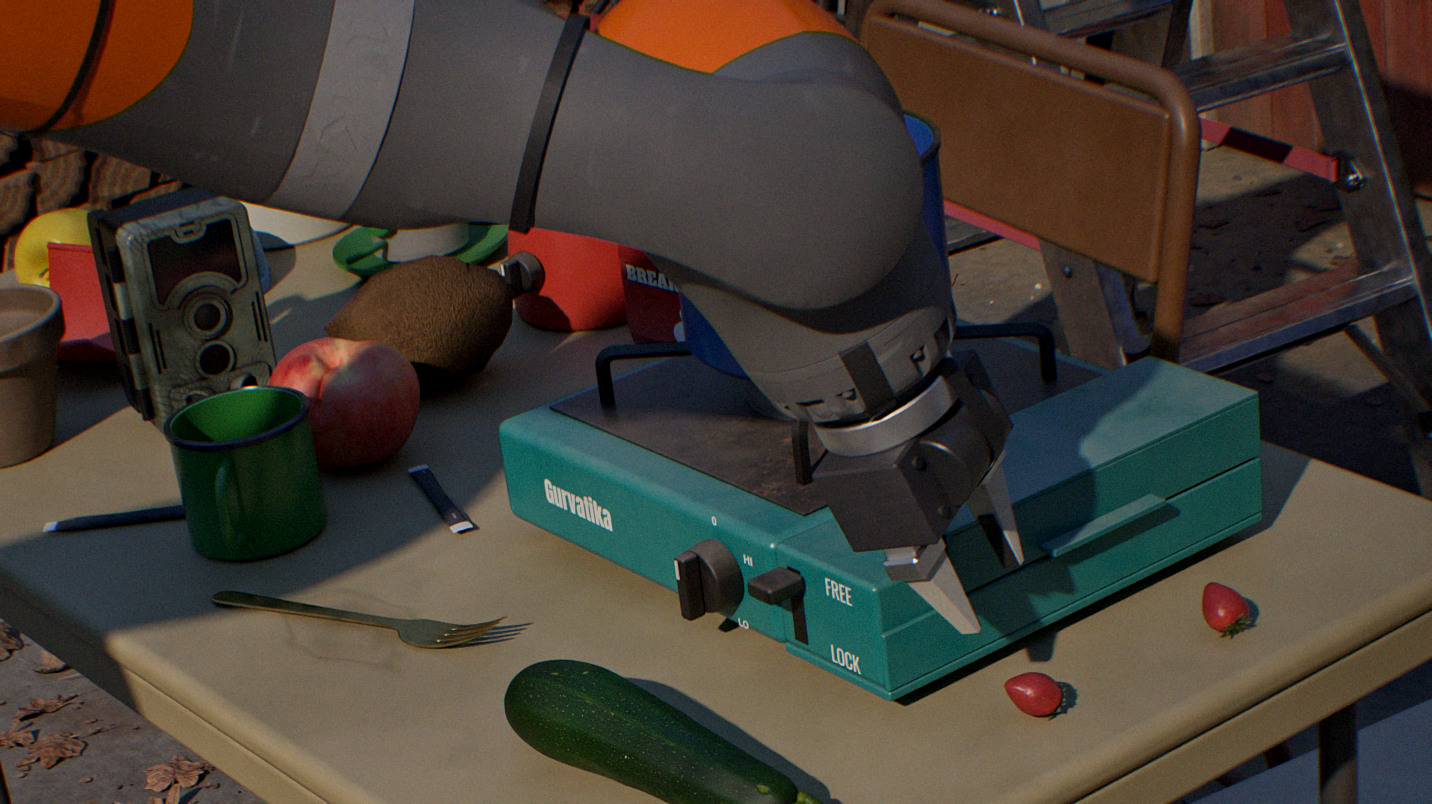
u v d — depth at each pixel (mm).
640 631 1592
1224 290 3828
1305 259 3891
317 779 1509
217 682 1608
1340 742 1634
